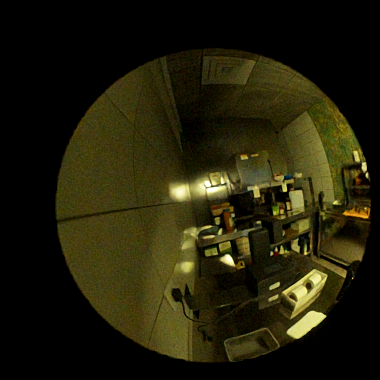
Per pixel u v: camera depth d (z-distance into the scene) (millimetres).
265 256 660
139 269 230
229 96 1423
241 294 507
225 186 2169
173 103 1194
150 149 462
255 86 1145
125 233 221
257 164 1586
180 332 243
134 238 254
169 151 888
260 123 2174
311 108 1344
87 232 108
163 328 183
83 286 53
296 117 1944
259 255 656
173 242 579
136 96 260
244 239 1527
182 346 181
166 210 586
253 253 660
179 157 1493
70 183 76
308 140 1944
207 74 878
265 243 657
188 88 1113
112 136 184
